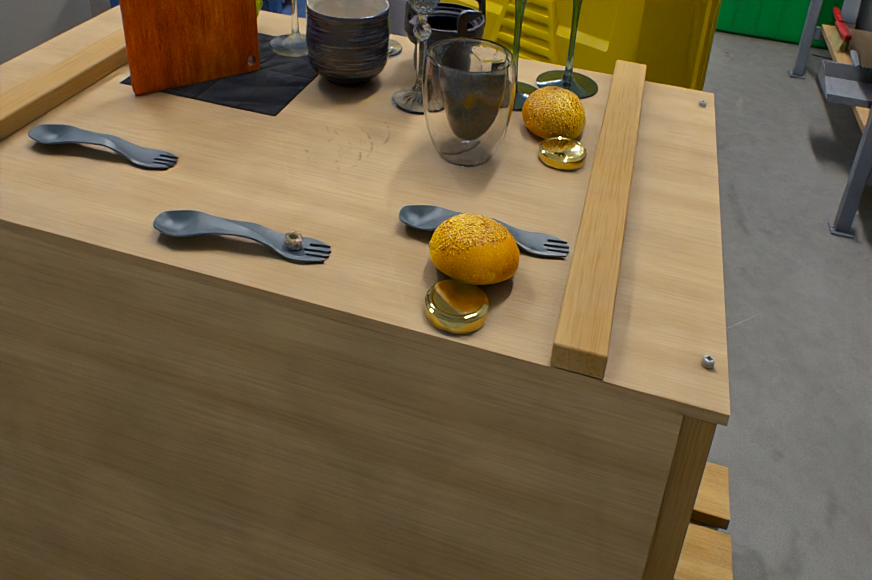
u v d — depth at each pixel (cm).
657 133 85.2
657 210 72.1
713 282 63.6
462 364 56.5
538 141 81.8
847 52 285.1
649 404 53.2
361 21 83.5
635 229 69.3
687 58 246.6
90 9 275.3
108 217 65.4
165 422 69.7
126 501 77.1
